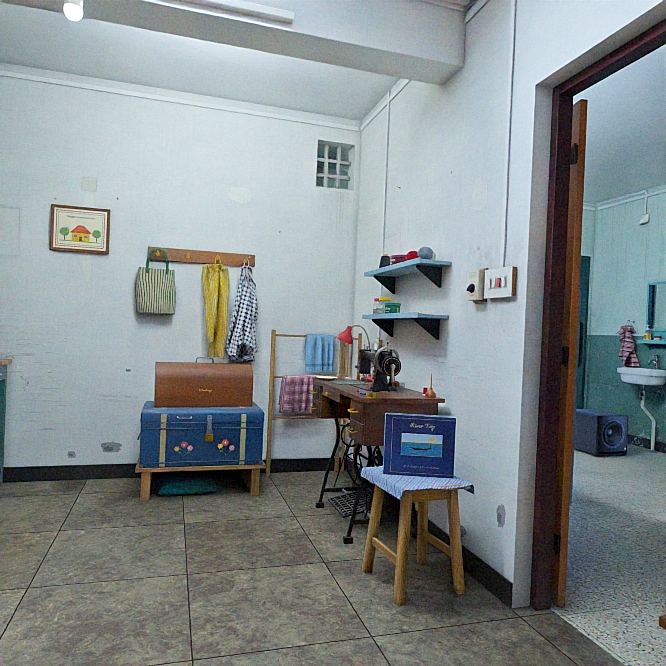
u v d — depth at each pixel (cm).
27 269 346.6
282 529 283.9
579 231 211.2
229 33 242.5
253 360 382.0
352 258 409.8
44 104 347.6
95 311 358.6
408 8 254.3
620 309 586.0
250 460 336.3
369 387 295.5
